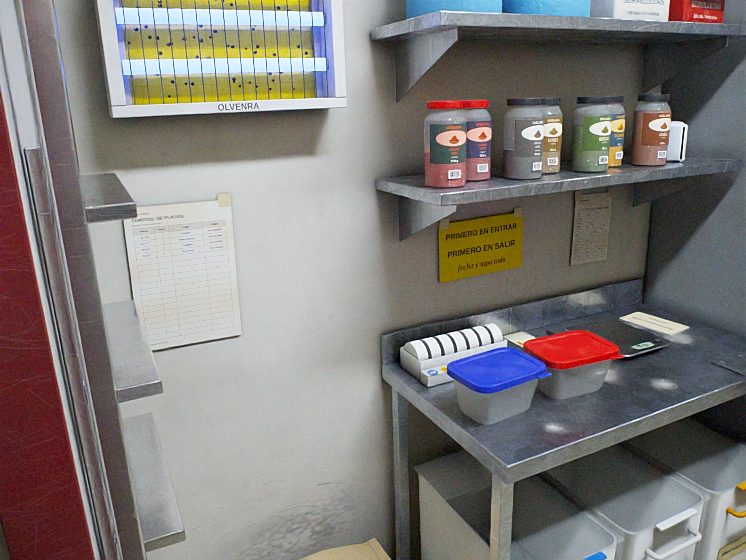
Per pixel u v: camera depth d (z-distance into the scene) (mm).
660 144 1408
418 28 1107
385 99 1337
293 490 1478
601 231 1723
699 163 1455
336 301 1405
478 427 1195
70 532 635
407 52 1266
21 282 558
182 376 1284
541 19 1131
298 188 1297
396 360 1499
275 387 1388
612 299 1795
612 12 1289
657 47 1597
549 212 1627
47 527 623
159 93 1111
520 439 1147
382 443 1565
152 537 816
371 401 1517
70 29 1041
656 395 1292
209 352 1297
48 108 620
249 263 1289
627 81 1639
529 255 1632
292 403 1418
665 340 1528
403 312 1495
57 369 660
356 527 1595
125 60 1037
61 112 626
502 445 1130
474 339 1463
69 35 1043
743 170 1520
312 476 1493
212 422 1340
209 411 1330
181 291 1233
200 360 1293
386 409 1544
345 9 1248
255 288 1309
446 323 1540
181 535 831
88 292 681
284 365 1385
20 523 610
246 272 1291
